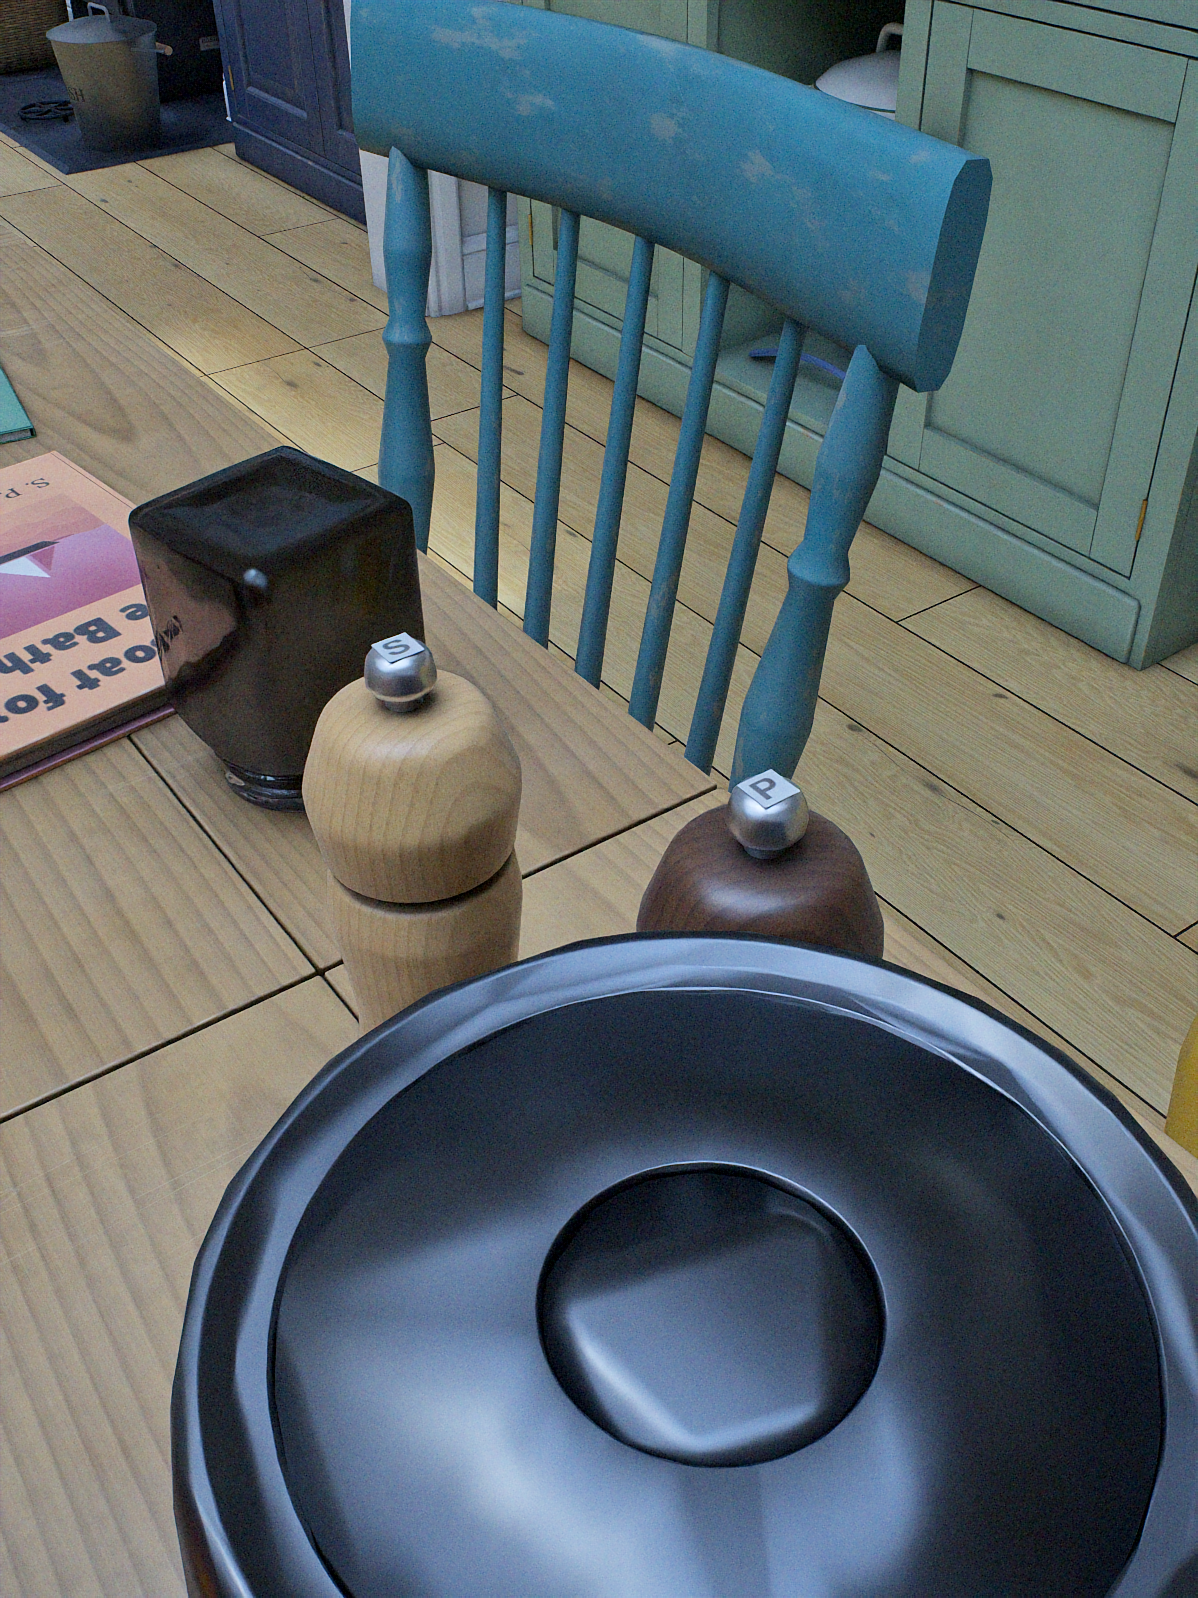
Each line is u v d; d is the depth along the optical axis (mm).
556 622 2022
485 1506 149
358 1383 159
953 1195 176
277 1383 160
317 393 2600
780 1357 162
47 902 483
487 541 941
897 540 2176
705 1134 184
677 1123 185
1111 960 1518
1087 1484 150
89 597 600
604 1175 179
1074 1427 154
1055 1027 1450
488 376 893
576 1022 198
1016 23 1712
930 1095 188
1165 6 1561
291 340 2782
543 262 2666
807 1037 196
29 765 535
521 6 787
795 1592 142
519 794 335
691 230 731
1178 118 1595
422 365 930
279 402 2574
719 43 2158
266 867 494
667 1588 143
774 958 205
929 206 586
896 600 2050
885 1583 143
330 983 455
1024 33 1709
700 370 759
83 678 556
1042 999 1479
